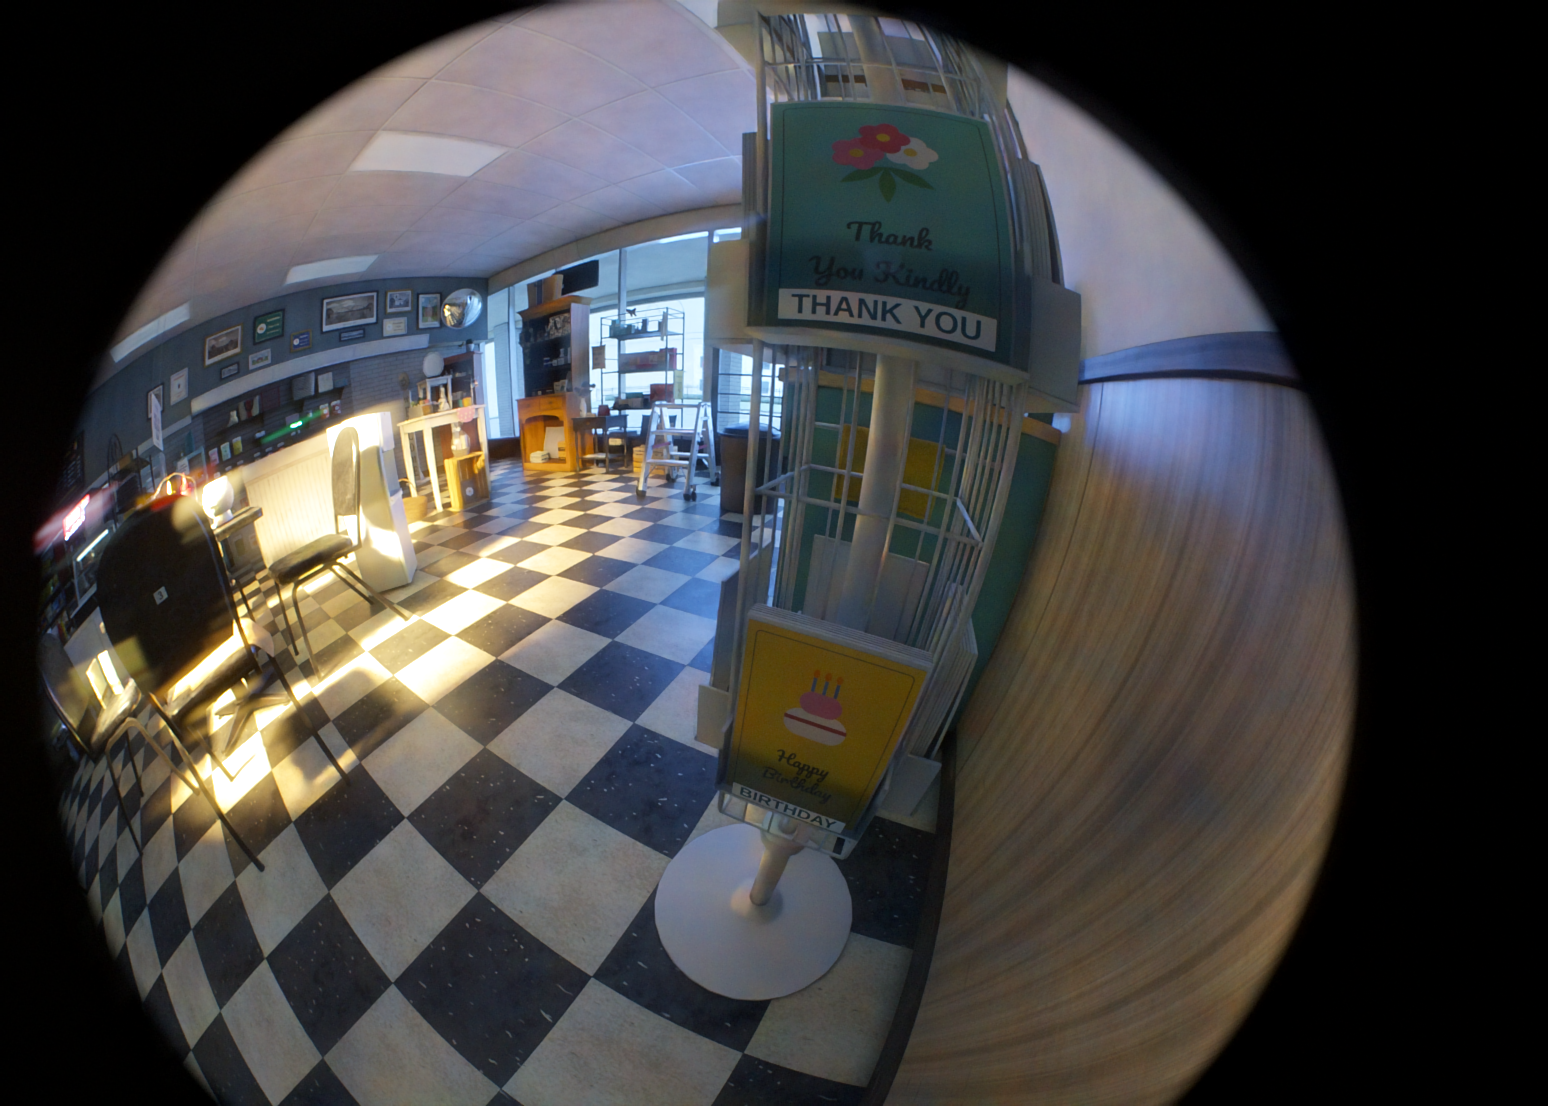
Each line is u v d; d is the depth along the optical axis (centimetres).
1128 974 10.9
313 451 212.3
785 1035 48.1
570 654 138.6
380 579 174.7
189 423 129.1
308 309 203.4
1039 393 13.4
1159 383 17.7
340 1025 32.7
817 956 59.8
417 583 187.8
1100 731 31.6
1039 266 9.3
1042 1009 18.3
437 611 162.7
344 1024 33.4
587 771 98.1
